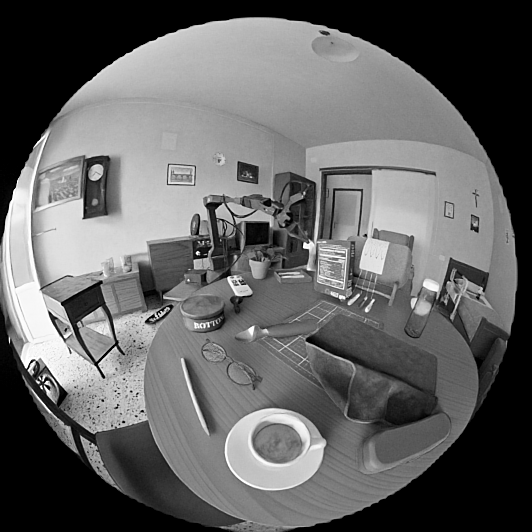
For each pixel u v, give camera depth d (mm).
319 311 454
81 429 126
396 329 350
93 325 1218
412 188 1816
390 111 1066
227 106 1680
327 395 208
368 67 453
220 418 173
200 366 262
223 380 239
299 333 345
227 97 1450
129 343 1135
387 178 2107
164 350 286
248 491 74
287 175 2657
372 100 1018
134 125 1155
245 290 541
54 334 789
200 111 1601
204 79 998
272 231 3240
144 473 131
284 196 2826
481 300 838
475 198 872
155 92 992
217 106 1654
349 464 93
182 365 254
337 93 1134
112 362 889
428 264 1932
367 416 154
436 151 1198
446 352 218
